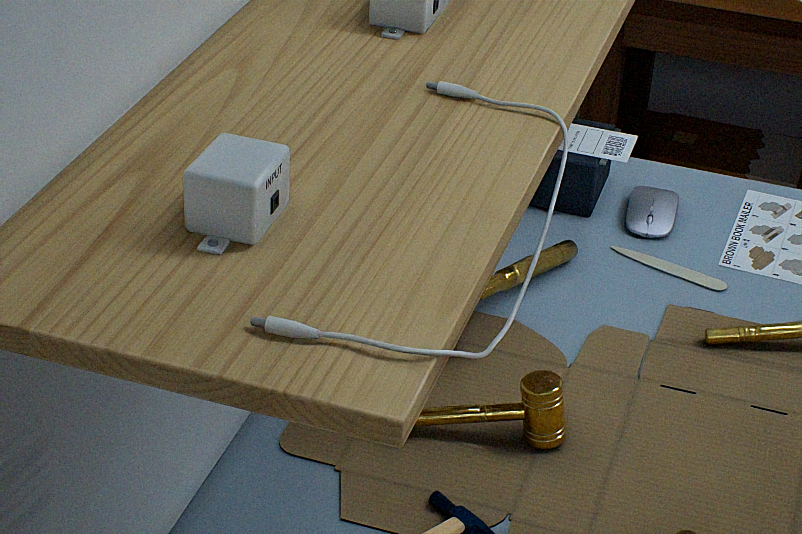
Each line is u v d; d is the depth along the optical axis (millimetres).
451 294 907
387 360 847
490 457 1459
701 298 1721
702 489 1434
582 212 1859
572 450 1474
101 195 986
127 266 915
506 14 1273
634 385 1569
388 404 813
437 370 858
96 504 1187
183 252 932
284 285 906
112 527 1228
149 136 1058
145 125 1072
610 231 1838
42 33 950
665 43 2746
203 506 1385
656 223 1829
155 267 916
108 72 1050
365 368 839
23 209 966
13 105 935
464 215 987
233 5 1243
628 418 1522
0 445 1012
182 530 1356
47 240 936
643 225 1828
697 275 1755
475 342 1621
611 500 1414
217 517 1373
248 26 1226
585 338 1642
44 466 1083
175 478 1344
